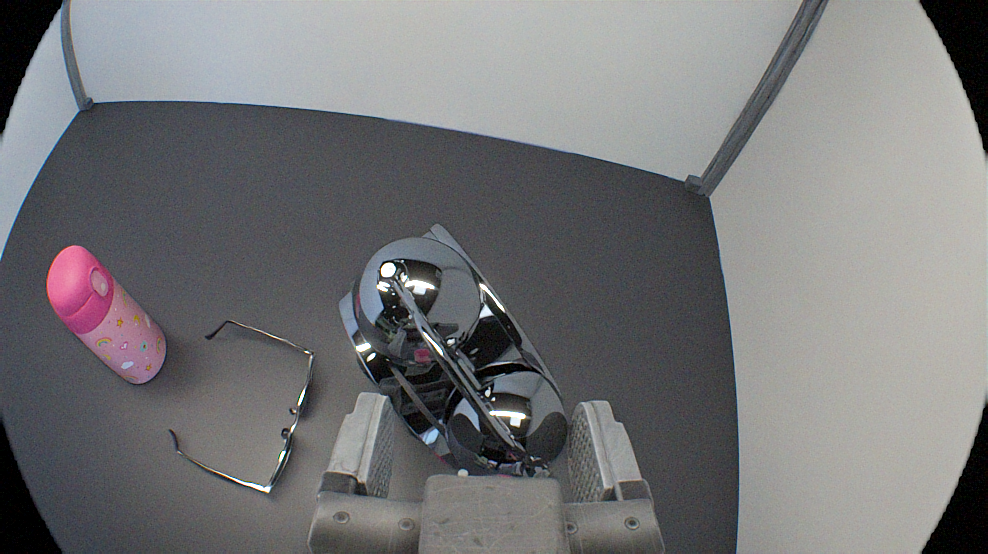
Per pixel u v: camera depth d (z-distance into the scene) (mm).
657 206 608
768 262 465
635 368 482
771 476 375
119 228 473
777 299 437
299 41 516
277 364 429
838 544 246
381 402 167
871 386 273
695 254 576
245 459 376
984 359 135
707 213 619
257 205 520
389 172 572
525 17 471
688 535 393
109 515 304
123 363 345
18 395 319
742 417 456
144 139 554
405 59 536
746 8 401
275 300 463
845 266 333
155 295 440
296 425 403
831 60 352
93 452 333
